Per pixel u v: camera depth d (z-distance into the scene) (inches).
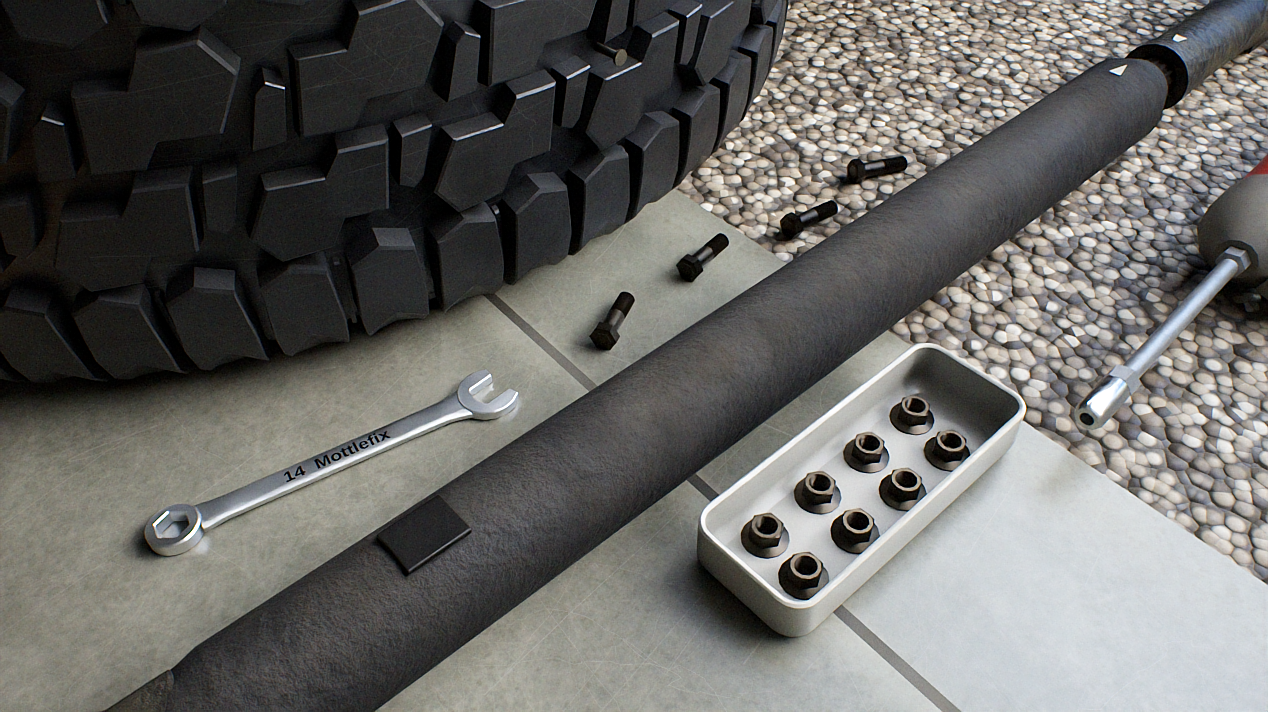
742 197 25.06
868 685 15.59
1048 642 16.04
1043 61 29.75
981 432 19.09
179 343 19.36
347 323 21.22
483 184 18.73
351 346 21.47
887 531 16.29
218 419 20.02
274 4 14.80
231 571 17.39
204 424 19.93
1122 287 22.26
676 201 25.01
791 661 15.92
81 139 15.34
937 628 16.28
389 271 18.92
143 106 15.17
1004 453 18.59
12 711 15.57
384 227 18.81
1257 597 16.52
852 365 20.69
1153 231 23.70
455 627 14.97
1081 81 24.56
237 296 18.11
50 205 16.57
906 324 21.55
